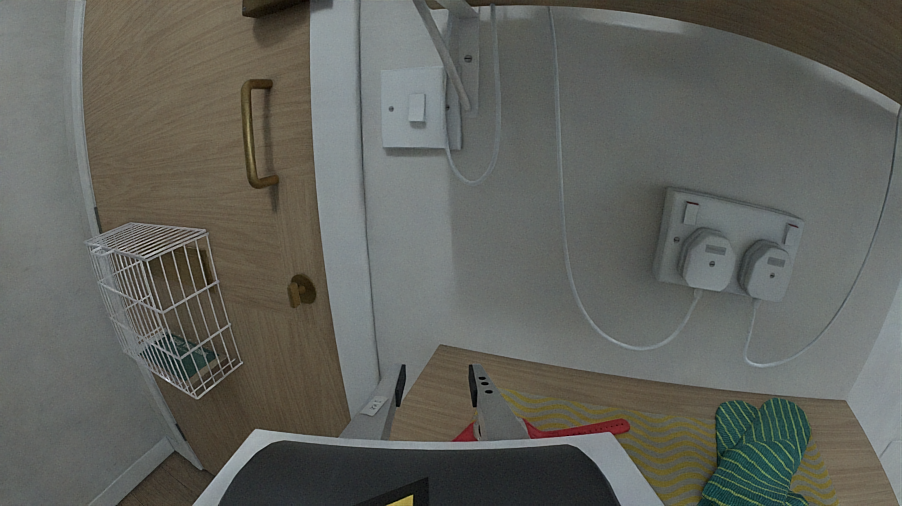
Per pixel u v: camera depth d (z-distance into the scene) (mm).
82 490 760
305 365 586
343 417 610
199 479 1115
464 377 402
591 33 267
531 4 250
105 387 924
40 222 651
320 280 494
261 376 656
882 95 150
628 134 296
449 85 325
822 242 248
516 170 348
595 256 354
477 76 316
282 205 466
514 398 368
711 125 261
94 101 557
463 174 368
